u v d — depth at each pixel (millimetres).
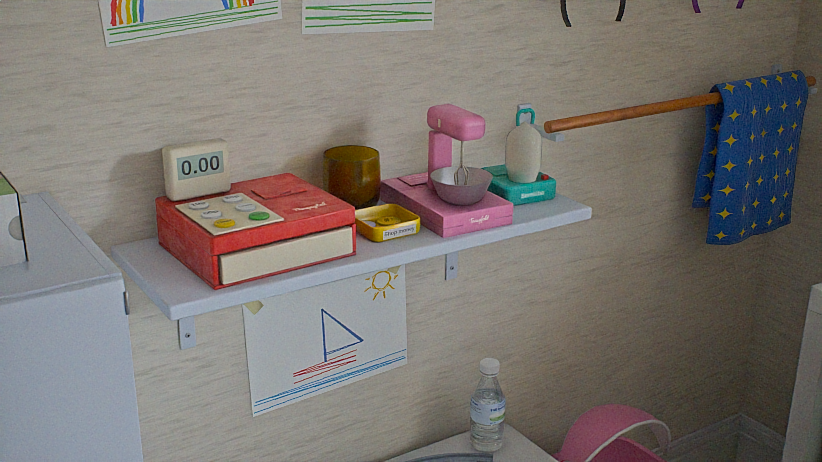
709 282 1941
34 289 881
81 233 1012
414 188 1350
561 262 1687
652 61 1658
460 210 1267
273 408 1440
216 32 1214
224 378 1378
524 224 1311
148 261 1174
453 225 1255
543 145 1579
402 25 1359
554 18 1509
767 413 2086
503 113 1511
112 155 1189
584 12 1540
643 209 1763
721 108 1706
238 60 1242
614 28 1586
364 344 1498
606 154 1666
